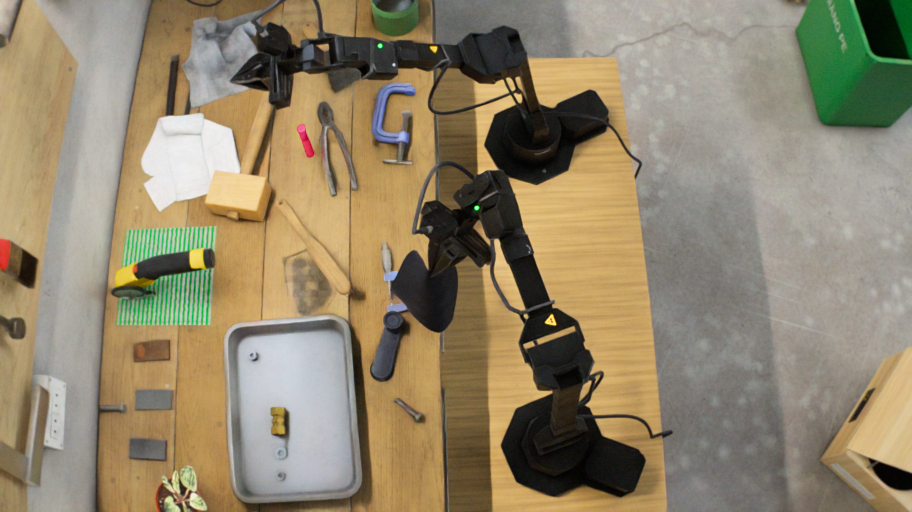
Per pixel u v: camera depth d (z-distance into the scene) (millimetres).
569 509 1613
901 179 2601
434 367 1538
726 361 2394
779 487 2260
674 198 2573
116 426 1496
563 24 2797
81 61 1458
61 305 1376
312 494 1427
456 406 1688
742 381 2373
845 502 2234
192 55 1731
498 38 1476
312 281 1595
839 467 2151
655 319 2441
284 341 1554
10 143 1150
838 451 2125
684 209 2561
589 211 1831
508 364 1717
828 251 2511
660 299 2462
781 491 2255
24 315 1193
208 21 1768
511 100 1926
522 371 1711
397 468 1475
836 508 2230
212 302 1582
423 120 1712
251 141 1653
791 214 2555
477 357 1722
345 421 1503
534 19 2804
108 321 1568
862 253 2508
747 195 2577
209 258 1475
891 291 2462
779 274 2486
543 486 1622
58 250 1371
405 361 1543
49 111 1290
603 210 1831
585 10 2819
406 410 1503
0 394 1092
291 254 1615
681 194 2578
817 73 2637
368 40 1343
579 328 1305
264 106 1680
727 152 2629
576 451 1574
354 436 1456
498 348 1728
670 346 2413
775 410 2340
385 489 1462
